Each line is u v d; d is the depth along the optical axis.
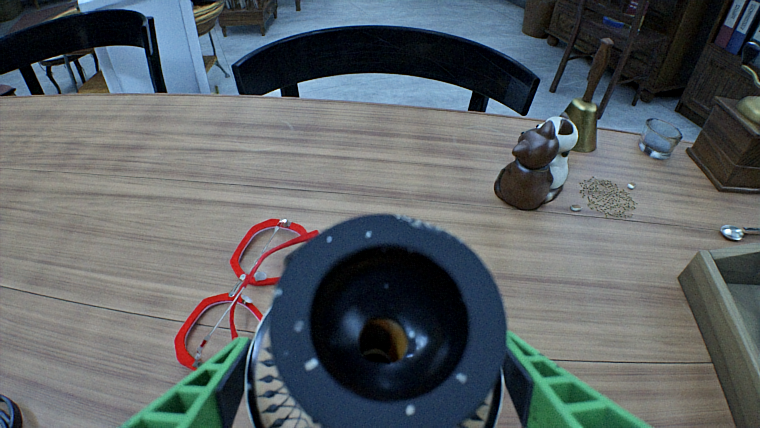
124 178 0.401
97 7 0.888
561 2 2.602
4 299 0.284
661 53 2.062
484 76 0.695
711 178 0.440
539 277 0.329
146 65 1.073
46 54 0.851
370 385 0.068
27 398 0.230
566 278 0.329
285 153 0.439
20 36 0.787
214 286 0.310
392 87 2.185
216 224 0.359
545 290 0.320
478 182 0.416
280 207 0.378
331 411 0.054
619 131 0.511
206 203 0.378
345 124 0.485
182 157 0.430
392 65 0.768
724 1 1.734
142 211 0.367
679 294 0.319
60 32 0.845
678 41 1.984
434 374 0.067
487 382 0.058
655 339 0.287
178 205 0.375
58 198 0.376
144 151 0.437
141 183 0.396
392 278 0.076
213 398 0.084
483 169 0.432
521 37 2.923
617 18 1.765
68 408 0.230
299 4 3.121
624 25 1.940
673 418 0.241
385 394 0.066
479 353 0.060
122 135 0.460
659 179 0.438
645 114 2.162
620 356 0.277
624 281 0.328
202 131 0.467
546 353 0.280
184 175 0.407
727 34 1.795
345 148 0.449
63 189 0.386
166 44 1.071
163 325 0.282
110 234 0.344
